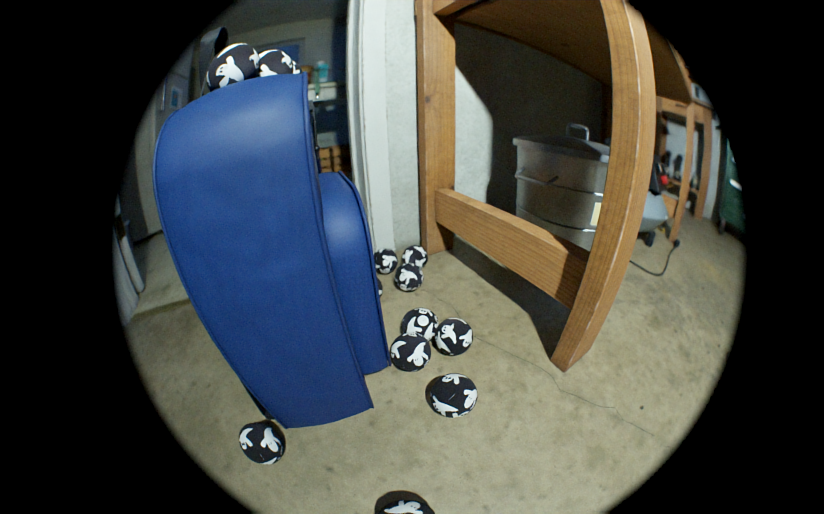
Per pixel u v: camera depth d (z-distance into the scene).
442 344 0.394
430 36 0.467
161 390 0.229
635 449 0.193
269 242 0.173
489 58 0.627
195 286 0.153
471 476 0.227
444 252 0.749
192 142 0.115
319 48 2.823
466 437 0.282
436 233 0.717
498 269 0.661
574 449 0.235
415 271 0.556
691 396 0.218
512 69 0.679
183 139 0.111
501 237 0.477
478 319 0.497
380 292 0.531
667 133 1.386
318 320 0.222
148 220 0.909
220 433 0.222
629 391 0.294
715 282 0.495
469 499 0.197
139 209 0.831
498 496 0.195
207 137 0.120
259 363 0.207
